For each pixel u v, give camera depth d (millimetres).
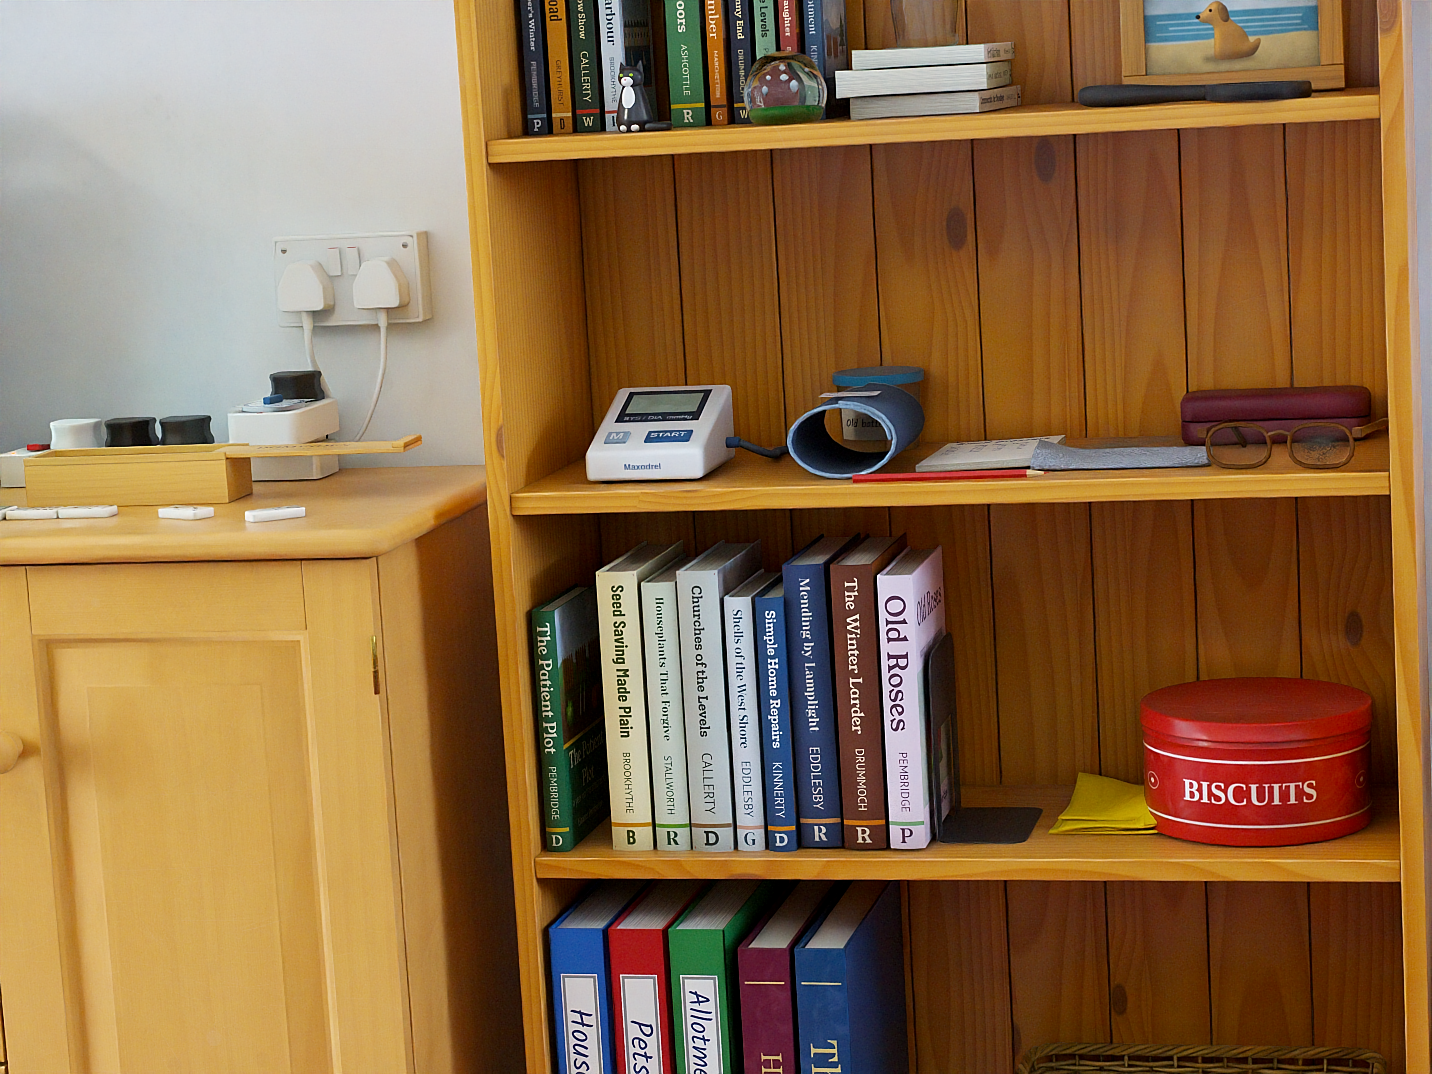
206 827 2782
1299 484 2625
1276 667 2926
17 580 2785
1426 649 2849
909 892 3039
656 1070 2840
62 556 2751
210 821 2780
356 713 2732
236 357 3146
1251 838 2717
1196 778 2731
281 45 3085
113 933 2818
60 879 2824
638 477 2794
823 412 2872
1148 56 2756
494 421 2771
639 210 2997
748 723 2791
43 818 2815
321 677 2734
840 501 2715
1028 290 2925
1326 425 2634
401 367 3108
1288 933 2962
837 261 2961
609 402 3032
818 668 2773
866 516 2992
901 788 2765
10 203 3175
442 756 2878
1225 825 2723
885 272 2952
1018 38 2892
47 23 3137
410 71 3060
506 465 2776
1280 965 2968
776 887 3007
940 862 2744
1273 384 2887
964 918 3031
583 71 2816
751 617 2779
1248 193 2866
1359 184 2843
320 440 3054
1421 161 2859
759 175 2965
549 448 2902
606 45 2807
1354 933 2948
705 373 3006
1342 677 2914
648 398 2882
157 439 3102
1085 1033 3021
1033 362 2934
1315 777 2713
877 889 2985
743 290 2986
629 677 2810
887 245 2948
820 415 2863
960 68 2689
